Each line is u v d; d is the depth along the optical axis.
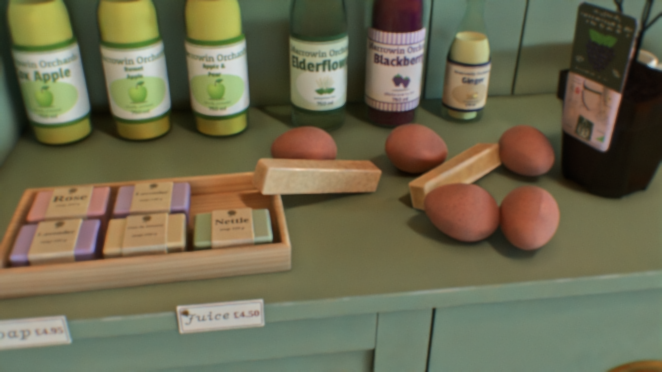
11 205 0.719
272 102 0.960
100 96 0.918
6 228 0.680
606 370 0.711
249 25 0.897
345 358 0.656
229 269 0.610
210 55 0.802
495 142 0.869
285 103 0.964
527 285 0.614
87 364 0.602
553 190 0.761
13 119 0.842
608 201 0.741
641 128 0.685
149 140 0.862
